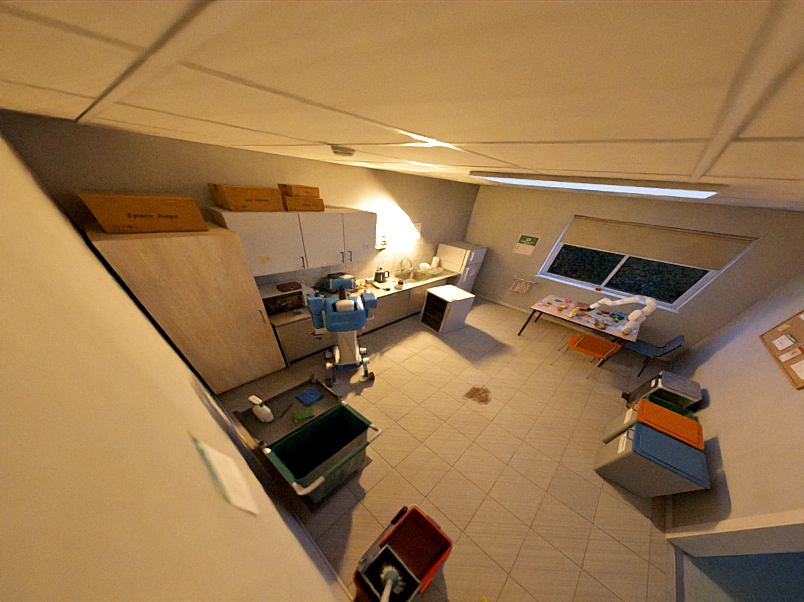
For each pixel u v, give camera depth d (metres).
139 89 0.514
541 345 3.604
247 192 1.738
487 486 1.796
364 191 2.662
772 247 2.506
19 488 0.138
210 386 2.138
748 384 1.979
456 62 0.273
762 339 2.192
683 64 0.234
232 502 0.496
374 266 3.439
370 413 2.268
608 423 2.423
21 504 0.133
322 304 2.057
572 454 2.088
